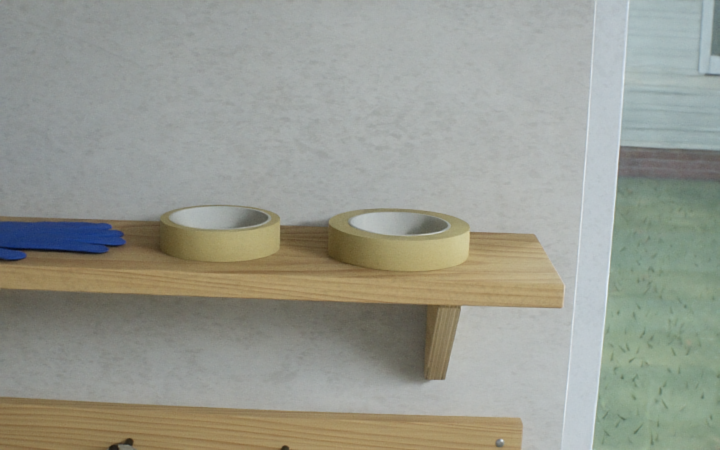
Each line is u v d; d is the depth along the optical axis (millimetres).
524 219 985
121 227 959
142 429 1015
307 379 1021
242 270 842
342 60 956
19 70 960
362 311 1006
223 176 980
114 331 1013
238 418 1011
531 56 953
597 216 1081
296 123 969
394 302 837
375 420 1011
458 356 1014
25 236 895
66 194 985
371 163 976
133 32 952
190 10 948
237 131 971
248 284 835
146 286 836
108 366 1021
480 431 1011
